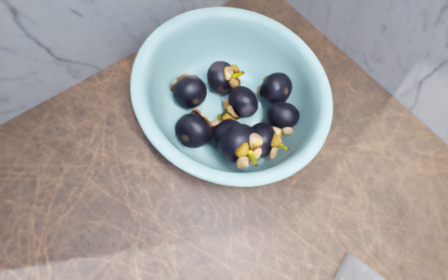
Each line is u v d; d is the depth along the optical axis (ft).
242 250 1.180
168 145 0.955
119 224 1.115
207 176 0.937
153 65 1.138
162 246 1.118
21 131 1.177
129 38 1.352
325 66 1.740
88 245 1.062
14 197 1.072
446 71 1.425
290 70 1.415
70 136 1.214
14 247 1.008
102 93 1.330
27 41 0.968
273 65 1.486
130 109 1.329
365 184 1.451
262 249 1.200
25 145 1.158
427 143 1.667
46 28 0.983
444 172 1.604
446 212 1.493
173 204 1.194
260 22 1.316
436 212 1.479
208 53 1.468
